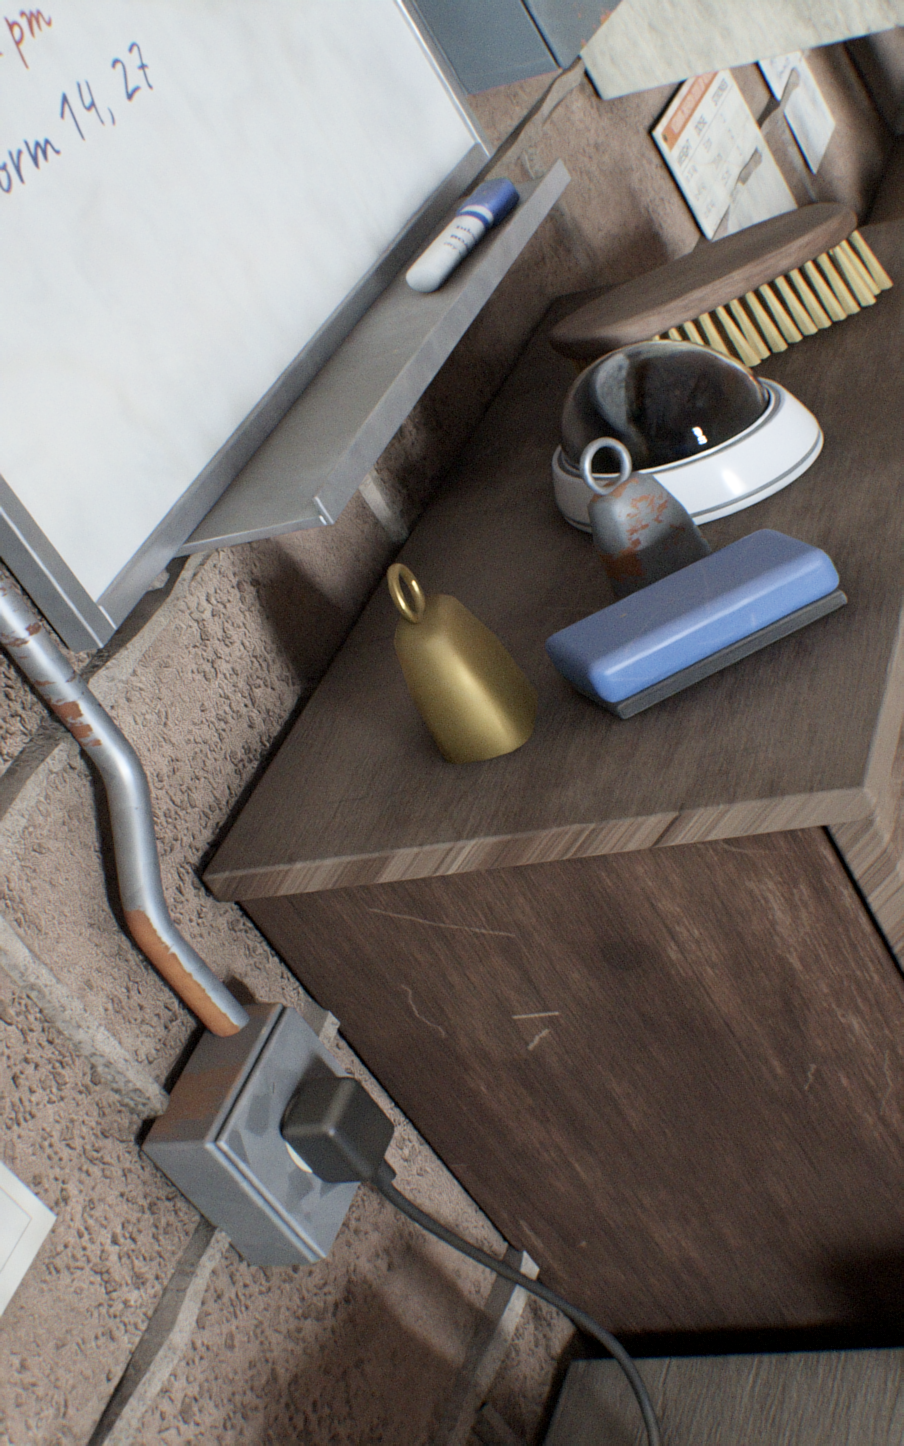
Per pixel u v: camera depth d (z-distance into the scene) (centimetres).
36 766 79.6
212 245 97.3
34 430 82.7
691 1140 94.0
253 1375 83.8
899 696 81.9
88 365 86.8
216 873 87.4
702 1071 90.4
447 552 106.3
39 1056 77.1
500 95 135.2
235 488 93.0
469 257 110.5
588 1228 100.5
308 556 102.1
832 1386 97.5
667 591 87.6
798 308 113.1
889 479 96.0
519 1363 102.3
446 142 122.8
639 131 157.8
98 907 82.3
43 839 80.2
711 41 145.7
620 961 86.7
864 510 94.3
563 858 82.0
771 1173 94.4
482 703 86.0
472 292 103.6
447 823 84.2
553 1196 99.3
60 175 87.7
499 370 125.4
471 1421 96.0
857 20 142.0
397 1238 95.4
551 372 122.9
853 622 86.2
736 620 85.7
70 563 83.0
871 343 110.1
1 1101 74.7
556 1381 105.1
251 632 96.2
